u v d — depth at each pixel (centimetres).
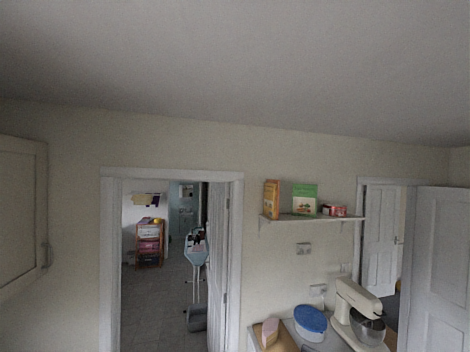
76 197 99.0
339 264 150.1
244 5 36.6
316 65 55.5
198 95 79.7
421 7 35.8
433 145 172.9
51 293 97.6
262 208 129.3
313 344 117.3
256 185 127.4
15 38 48.3
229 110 97.1
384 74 59.0
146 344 203.6
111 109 101.9
